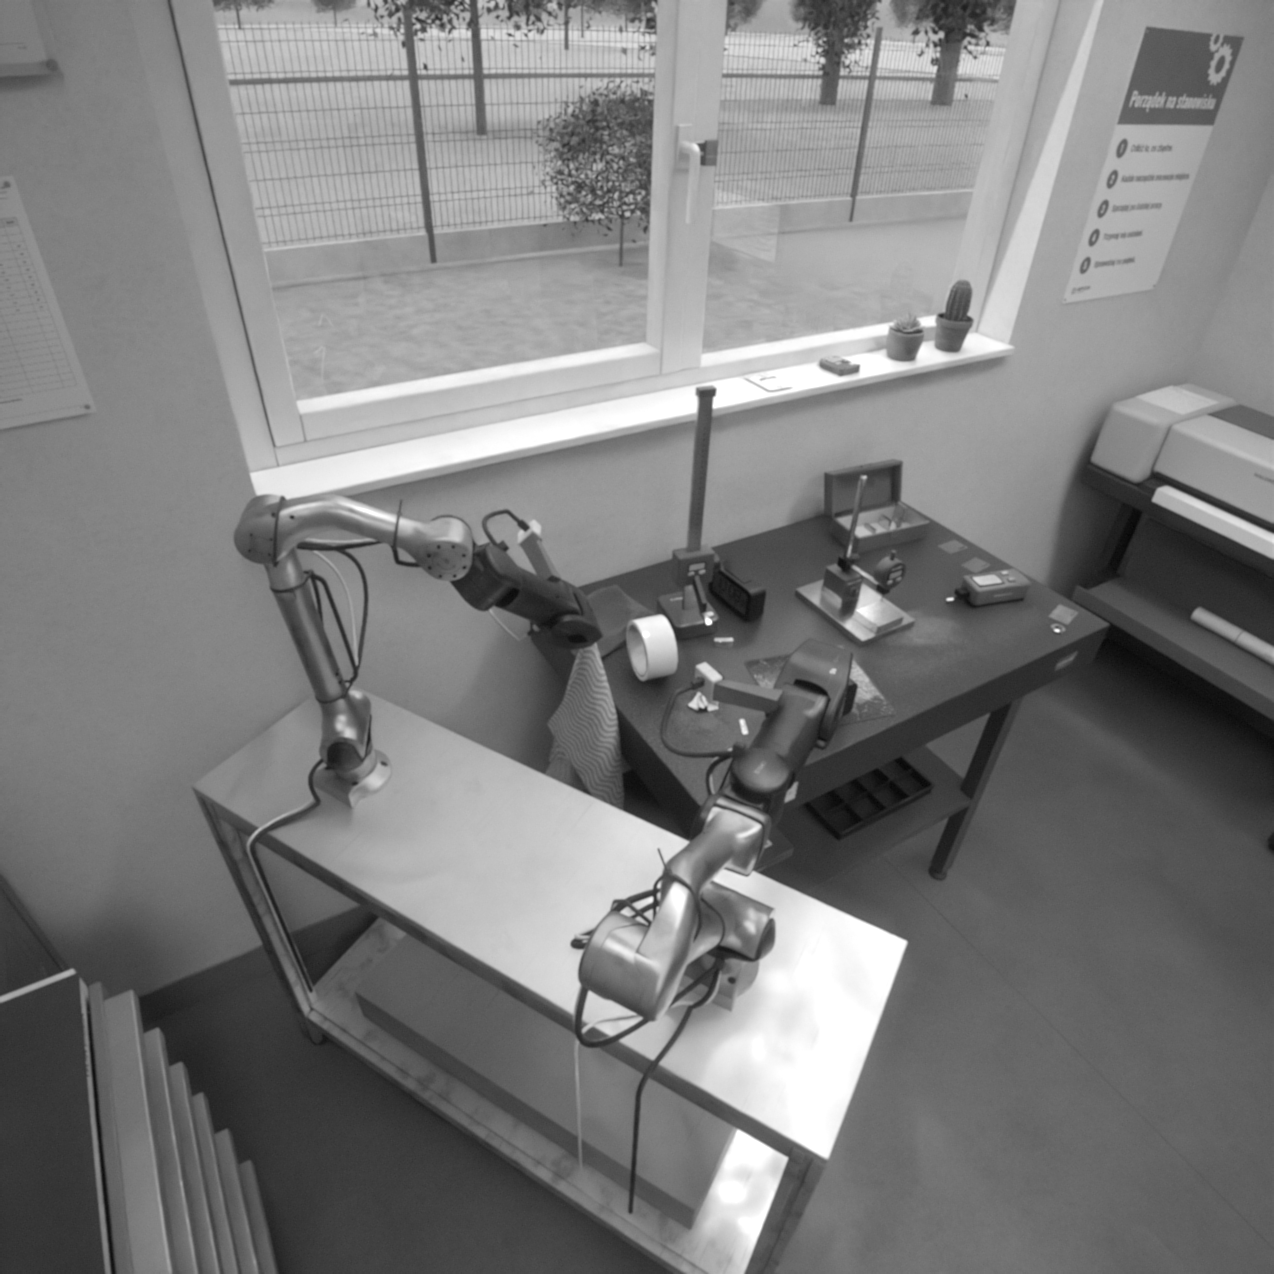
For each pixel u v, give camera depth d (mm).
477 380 1498
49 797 1395
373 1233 1496
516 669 1796
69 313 1044
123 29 919
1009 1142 1648
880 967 1066
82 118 944
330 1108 1672
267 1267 1242
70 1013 950
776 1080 948
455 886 1150
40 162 946
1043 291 2007
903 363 1899
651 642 1401
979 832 2297
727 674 1488
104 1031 976
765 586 1719
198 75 1049
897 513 1920
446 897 1135
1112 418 2348
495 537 1581
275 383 1313
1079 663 1670
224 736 1511
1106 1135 1659
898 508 1913
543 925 1105
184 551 1290
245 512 1008
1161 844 2273
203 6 1013
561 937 1091
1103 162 1867
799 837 1866
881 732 1383
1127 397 2476
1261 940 2030
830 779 1381
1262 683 2206
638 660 1490
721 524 1876
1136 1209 1548
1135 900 2123
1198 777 2482
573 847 1209
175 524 1261
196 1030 1790
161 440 1185
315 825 1228
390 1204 1536
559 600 1198
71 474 1147
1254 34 1890
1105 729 2646
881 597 1570
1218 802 2402
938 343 1978
